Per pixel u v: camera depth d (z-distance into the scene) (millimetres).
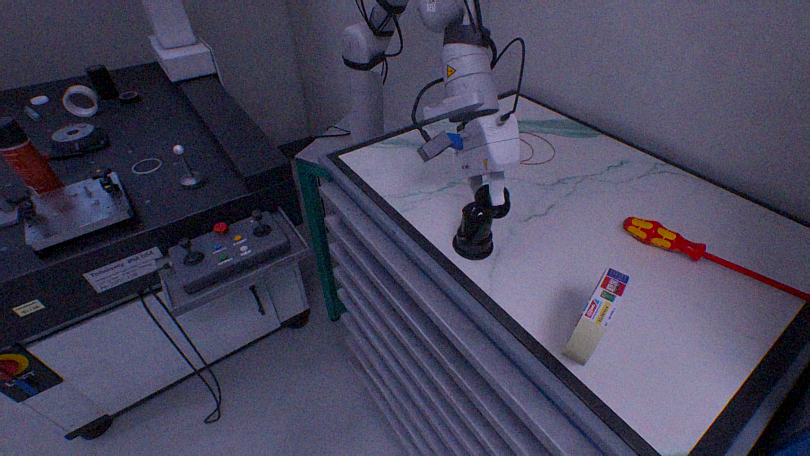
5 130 875
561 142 842
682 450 391
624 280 411
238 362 1531
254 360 1538
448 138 552
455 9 538
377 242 666
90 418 1249
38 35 1596
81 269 890
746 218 657
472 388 564
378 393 1175
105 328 1080
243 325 1396
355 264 856
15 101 1450
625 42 791
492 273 564
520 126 894
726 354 470
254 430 1344
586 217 657
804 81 603
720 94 696
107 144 1213
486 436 594
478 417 615
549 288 544
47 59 1652
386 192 707
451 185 724
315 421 1367
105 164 1139
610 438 404
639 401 428
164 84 1572
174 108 1411
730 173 730
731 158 720
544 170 761
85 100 1458
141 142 1232
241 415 1381
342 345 1588
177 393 1439
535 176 746
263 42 2115
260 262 972
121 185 986
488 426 605
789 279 558
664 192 710
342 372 1502
